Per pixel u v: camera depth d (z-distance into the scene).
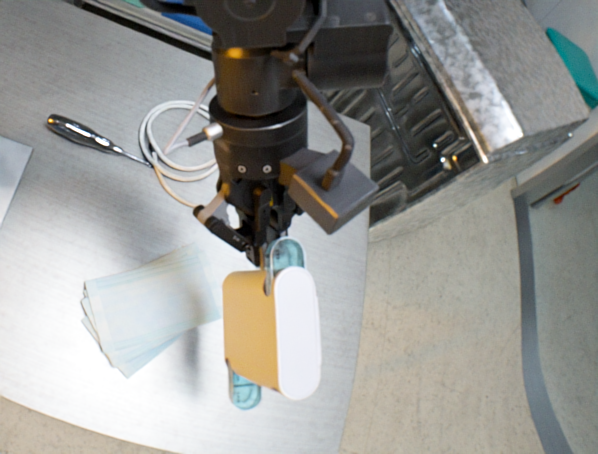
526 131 0.870
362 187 0.255
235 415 0.450
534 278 1.697
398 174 1.196
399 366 1.314
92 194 0.602
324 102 0.248
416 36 1.137
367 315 1.439
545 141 1.021
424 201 1.078
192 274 0.546
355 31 0.242
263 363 0.311
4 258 0.510
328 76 0.266
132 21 2.079
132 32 0.822
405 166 1.162
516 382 1.300
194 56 0.827
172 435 0.416
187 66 0.806
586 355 1.446
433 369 1.317
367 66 0.257
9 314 0.466
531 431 1.181
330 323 0.563
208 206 0.320
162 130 0.704
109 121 0.687
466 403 1.217
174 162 0.672
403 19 1.184
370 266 1.580
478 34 1.074
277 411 0.462
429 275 1.608
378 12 0.241
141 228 0.590
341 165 0.239
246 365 0.339
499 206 1.960
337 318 0.570
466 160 0.982
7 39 0.731
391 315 1.456
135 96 0.732
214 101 0.324
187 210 0.626
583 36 1.867
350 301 0.592
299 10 0.218
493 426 1.165
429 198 1.062
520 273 1.703
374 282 1.537
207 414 0.444
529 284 1.667
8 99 0.659
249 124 0.286
